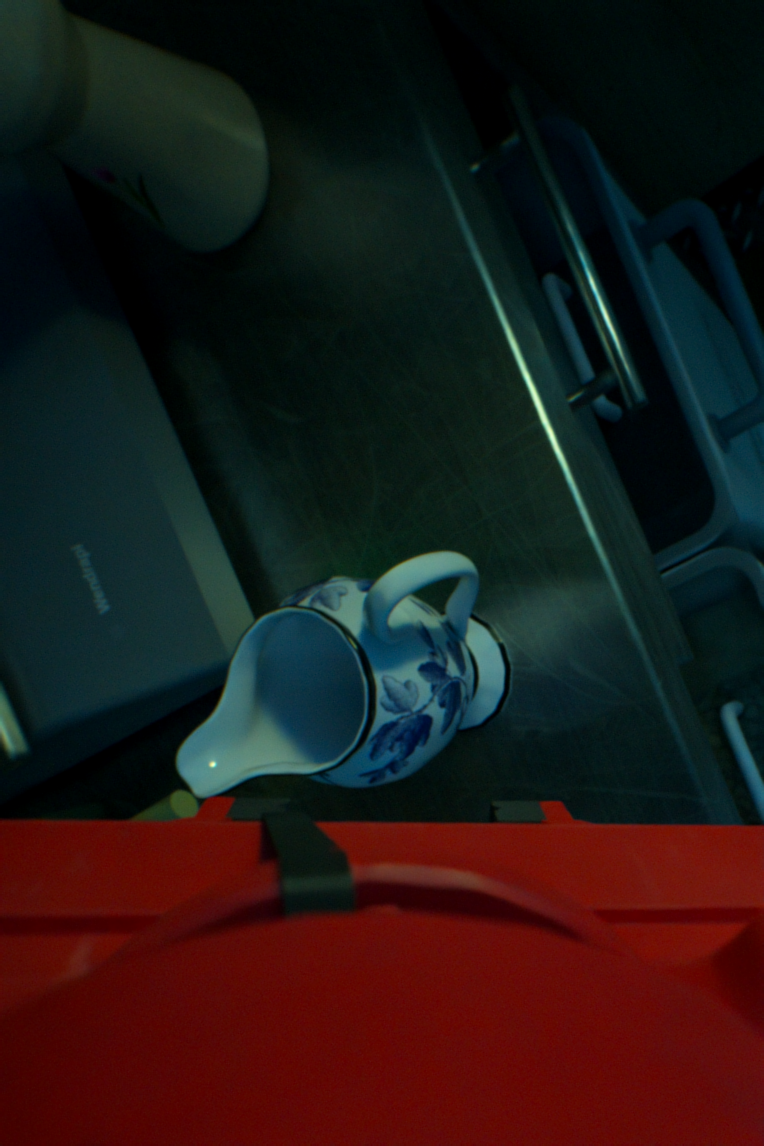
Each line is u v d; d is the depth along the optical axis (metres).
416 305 0.442
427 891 0.082
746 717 0.899
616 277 0.809
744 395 0.919
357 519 0.477
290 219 0.454
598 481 0.464
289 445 0.481
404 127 0.425
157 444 0.475
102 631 0.465
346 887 0.078
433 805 0.499
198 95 0.408
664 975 0.060
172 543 0.468
